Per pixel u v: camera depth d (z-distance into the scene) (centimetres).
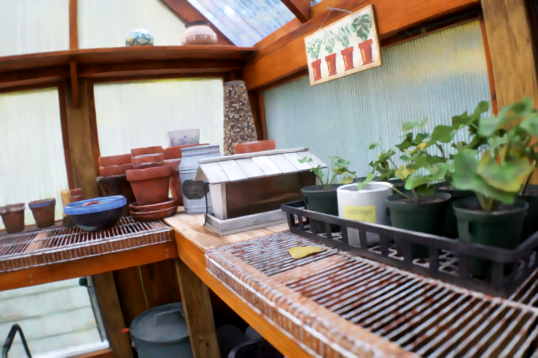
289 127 135.7
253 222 79.1
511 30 49.1
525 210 32.9
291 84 129.6
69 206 96.6
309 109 122.0
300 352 38.8
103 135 131.9
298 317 38.1
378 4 76.7
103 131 131.8
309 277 51.0
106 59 116.1
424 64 75.7
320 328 34.6
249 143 116.0
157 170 102.9
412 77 79.9
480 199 38.7
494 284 31.4
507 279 33.7
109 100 132.2
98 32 127.7
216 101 154.7
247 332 154.9
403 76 82.4
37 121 118.7
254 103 152.0
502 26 50.5
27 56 94.8
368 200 54.4
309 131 124.2
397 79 84.4
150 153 103.8
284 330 40.0
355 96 100.0
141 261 89.5
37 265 75.3
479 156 66.6
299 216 67.9
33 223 118.6
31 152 118.2
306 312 36.8
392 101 87.4
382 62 79.5
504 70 52.4
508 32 49.7
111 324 128.8
